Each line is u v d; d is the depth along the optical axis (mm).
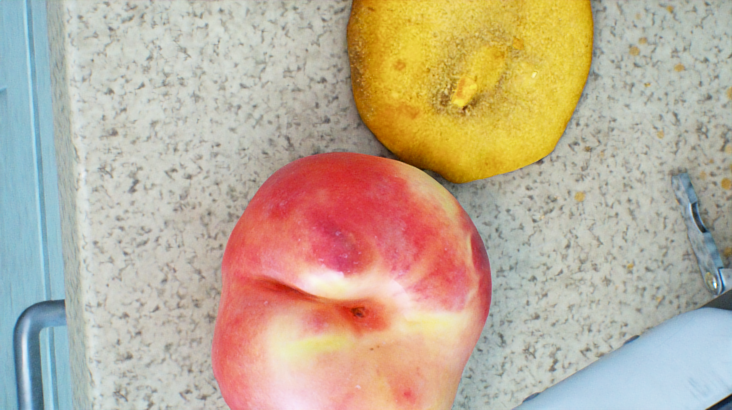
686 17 703
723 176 709
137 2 637
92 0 632
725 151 709
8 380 971
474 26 661
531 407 218
